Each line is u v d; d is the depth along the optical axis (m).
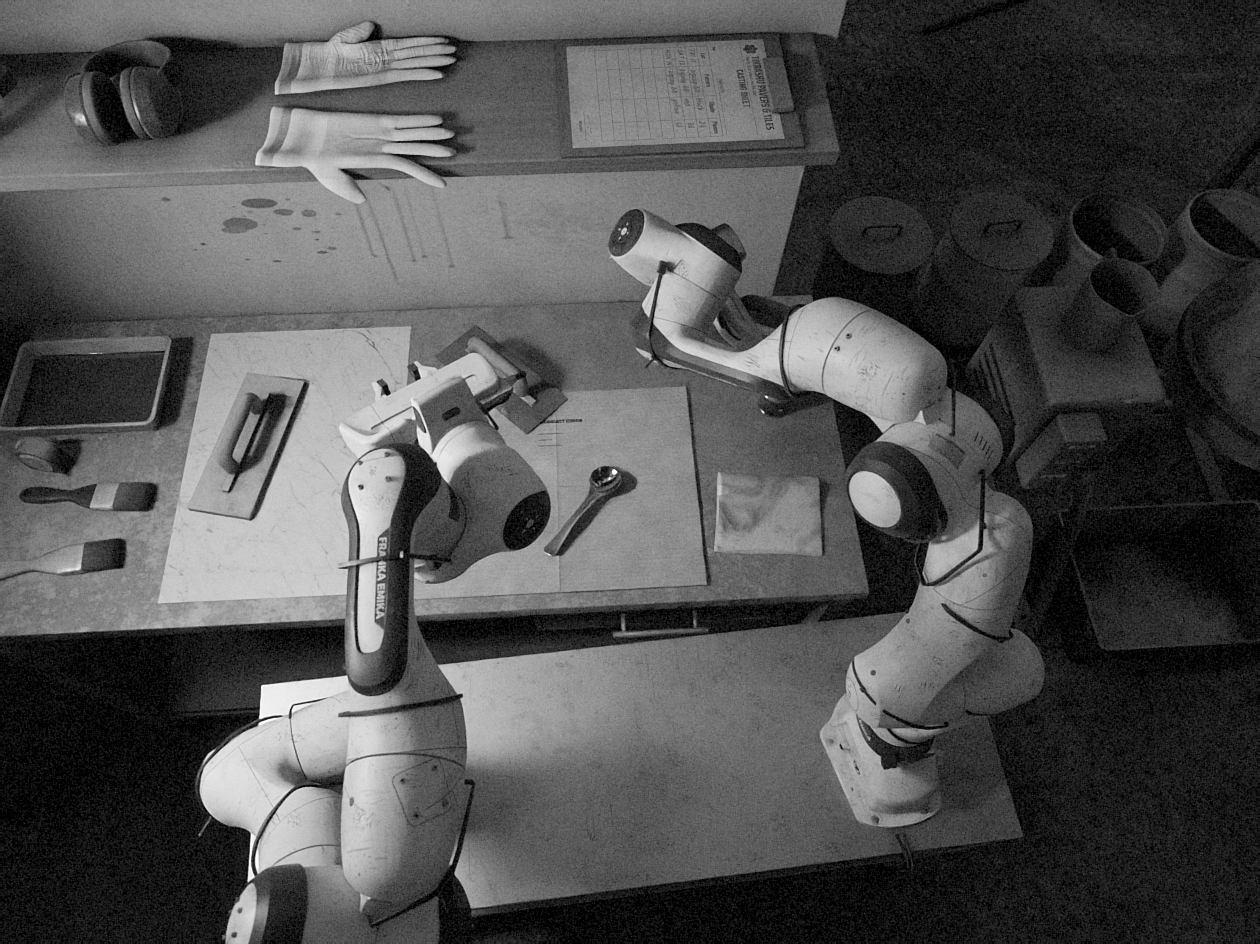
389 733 0.777
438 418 0.964
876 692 1.079
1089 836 2.048
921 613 1.034
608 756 1.405
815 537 1.458
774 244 1.640
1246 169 3.049
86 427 1.495
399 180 1.449
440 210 1.515
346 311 1.745
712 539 1.460
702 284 1.111
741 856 1.339
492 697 1.446
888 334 0.936
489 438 0.974
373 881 0.730
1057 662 2.237
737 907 1.971
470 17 1.198
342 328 1.650
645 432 1.548
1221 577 2.340
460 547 0.923
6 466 1.508
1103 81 3.249
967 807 1.375
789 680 1.464
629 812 1.366
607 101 1.169
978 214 2.438
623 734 1.421
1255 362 1.630
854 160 3.048
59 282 1.623
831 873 2.005
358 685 0.782
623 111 1.161
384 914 0.763
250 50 1.215
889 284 2.387
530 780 1.387
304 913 0.733
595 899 1.791
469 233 1.569
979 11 3.393
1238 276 1.724
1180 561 2.367
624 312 1.675
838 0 1.206
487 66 1.205
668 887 1.803
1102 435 1.588
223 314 1.732
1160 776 2.111
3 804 1.958
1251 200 2.500
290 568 1.426
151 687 2.183
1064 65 3.288
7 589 1.406
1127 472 2.493
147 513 1.470
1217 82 3.254
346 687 1.451
